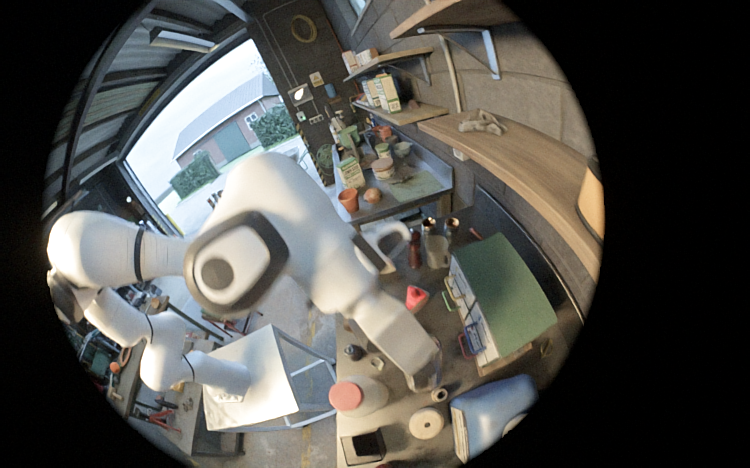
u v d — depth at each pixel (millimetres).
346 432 276
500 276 279
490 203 531
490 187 531
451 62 415
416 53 490
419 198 880
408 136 1293
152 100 2172
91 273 111
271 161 176
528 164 183
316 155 3008
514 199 406
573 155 129
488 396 124
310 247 171
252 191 168
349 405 197
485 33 206
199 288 136
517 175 182
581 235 75
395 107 772
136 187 3433
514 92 247
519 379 111
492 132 288
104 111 1303
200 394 719
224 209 165
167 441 587
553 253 254
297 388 1062
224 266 140
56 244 81
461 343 303
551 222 123
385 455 194
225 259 141
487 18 135
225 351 649
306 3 1530
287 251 162
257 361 577
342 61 2108
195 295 139
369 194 992
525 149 207
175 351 343
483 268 314
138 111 2232
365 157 1485
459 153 615
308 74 2235
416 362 144
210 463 492
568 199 107
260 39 1865
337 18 1338
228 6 1053
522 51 147
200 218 5451
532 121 233
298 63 2130
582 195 79
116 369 592
